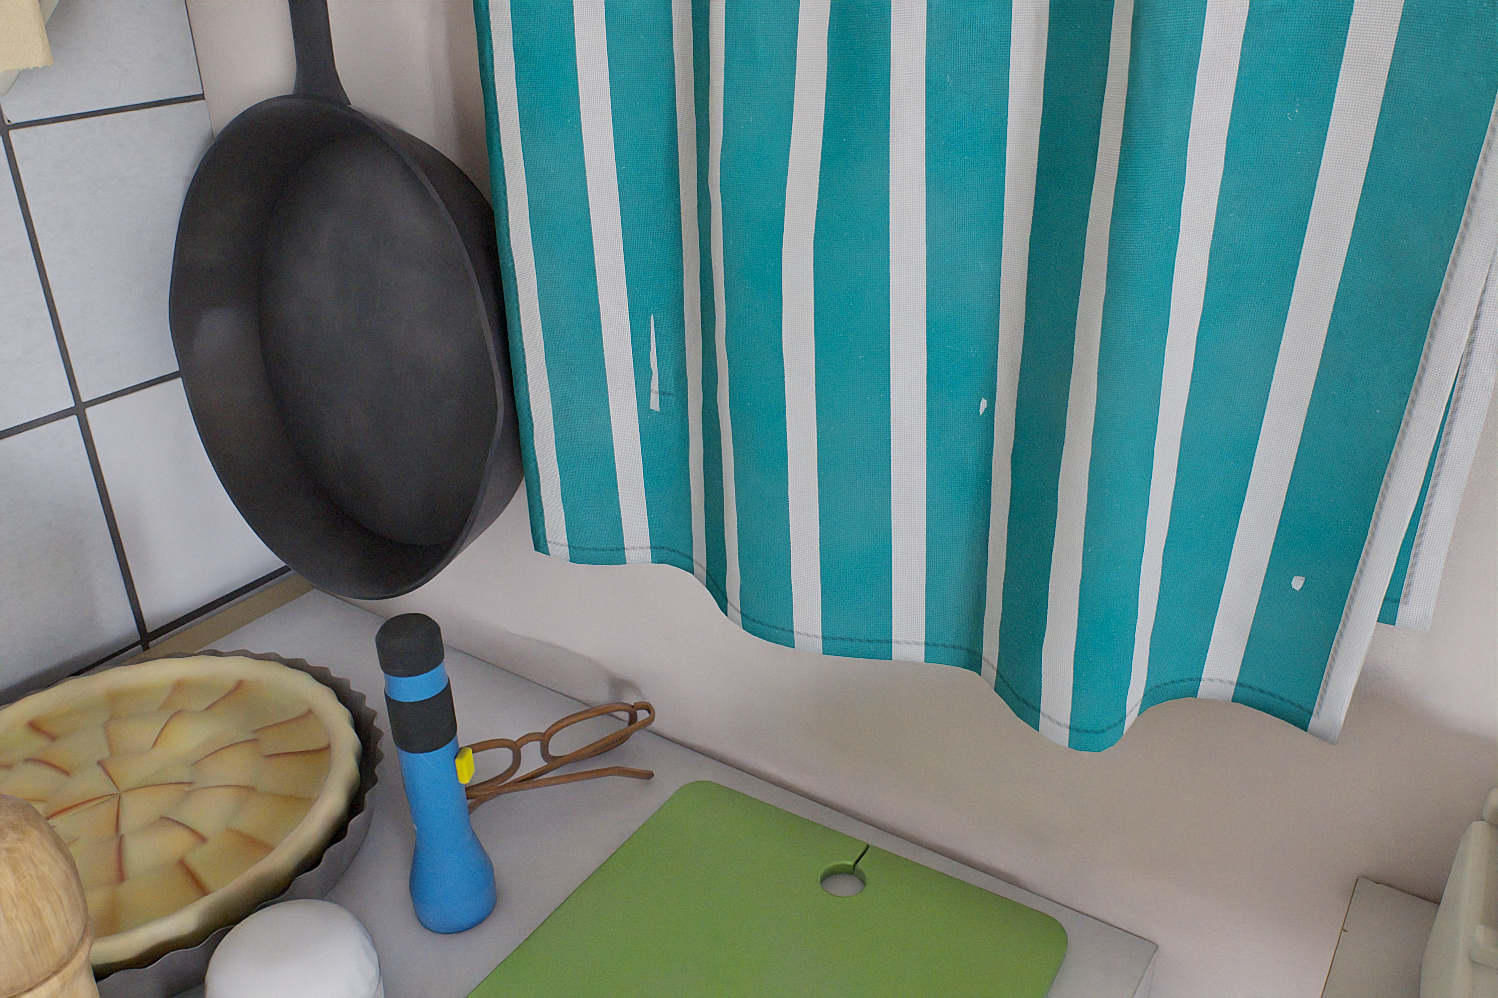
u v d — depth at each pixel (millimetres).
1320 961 489
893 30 369
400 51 588
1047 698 412
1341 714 401
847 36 381
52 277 642
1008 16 368
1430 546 372
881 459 434
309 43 561
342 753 606
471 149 586
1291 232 346
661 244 485
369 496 680
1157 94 325
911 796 585
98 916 520
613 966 517
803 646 483
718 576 514
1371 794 449
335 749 612
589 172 474
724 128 414
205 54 676
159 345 703
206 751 618
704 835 590
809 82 396
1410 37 309
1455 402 349
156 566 735
